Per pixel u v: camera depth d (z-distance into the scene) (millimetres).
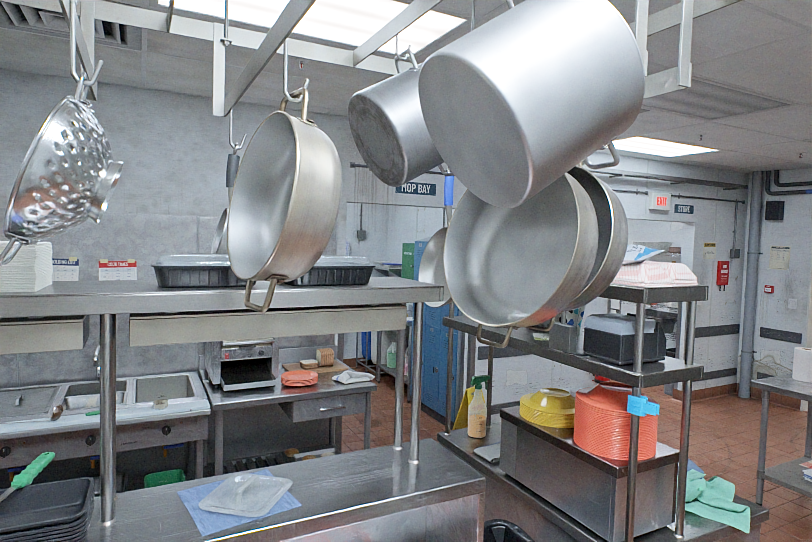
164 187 3413
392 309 1340
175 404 2845
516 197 955
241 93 1238
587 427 1704
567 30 866
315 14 2129
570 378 5195
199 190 3512
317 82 3083
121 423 2639
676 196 5746
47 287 1074
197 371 3569
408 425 5076
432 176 4335
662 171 5647
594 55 867
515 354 4825
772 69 2624
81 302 994
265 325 1192
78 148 766
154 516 1099
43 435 2598
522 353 4863
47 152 730
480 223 1540
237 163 1456
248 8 2090
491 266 1513
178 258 3472
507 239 1486
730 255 6283
